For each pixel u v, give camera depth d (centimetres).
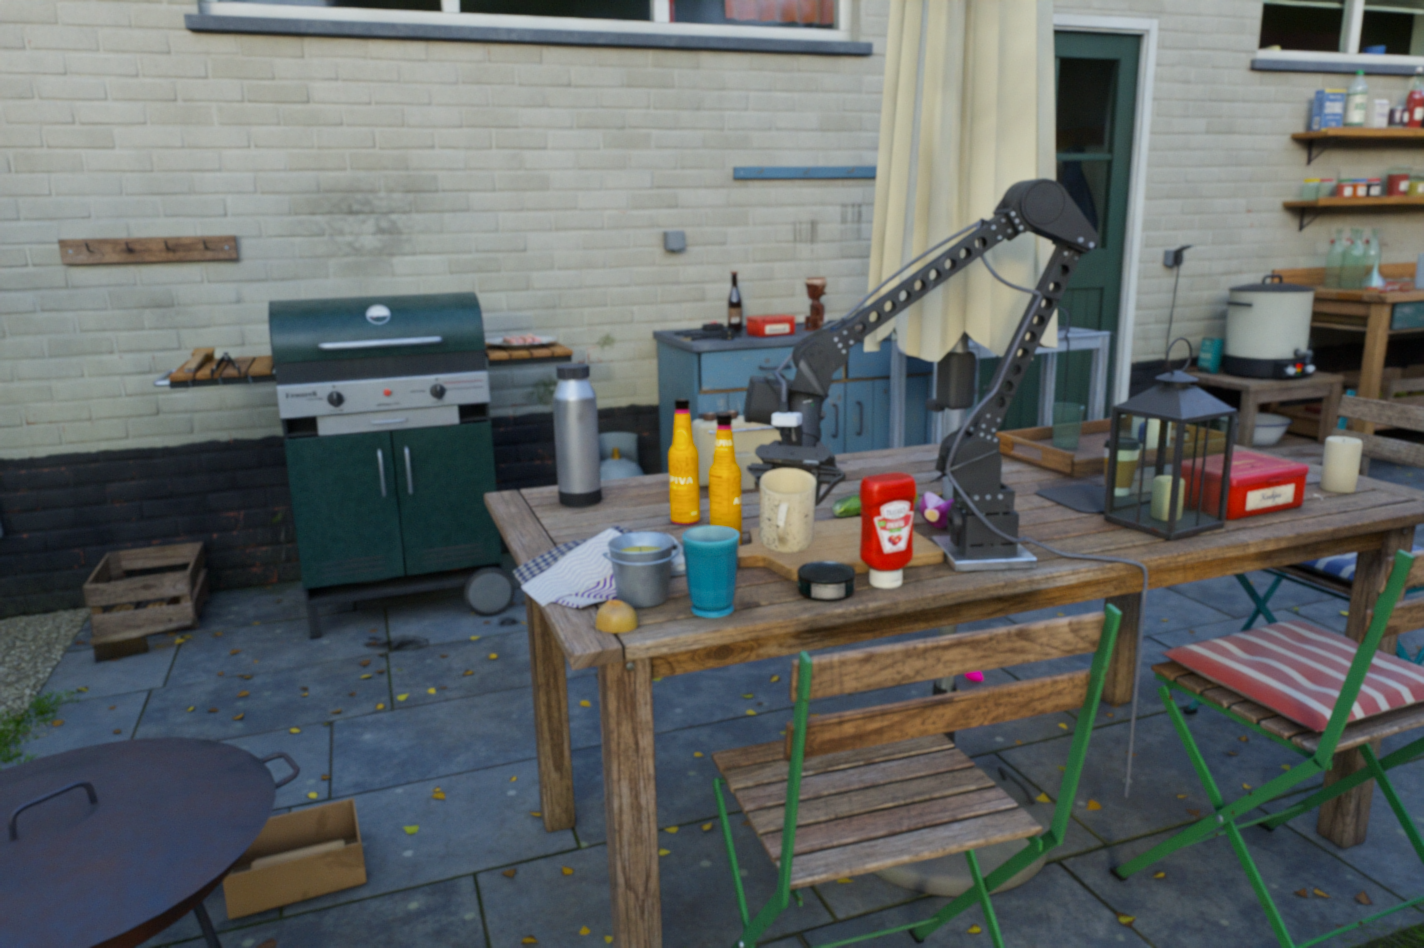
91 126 318.0
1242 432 454.7
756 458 207.4
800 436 146.9
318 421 302.5
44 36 308.4
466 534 326.1
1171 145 462.5
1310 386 461.5
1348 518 176.6
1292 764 235.1
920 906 189.6
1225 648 180.6
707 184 391.0
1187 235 477.5
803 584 145.0
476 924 187.4
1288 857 201.5
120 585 315.8
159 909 131.7
